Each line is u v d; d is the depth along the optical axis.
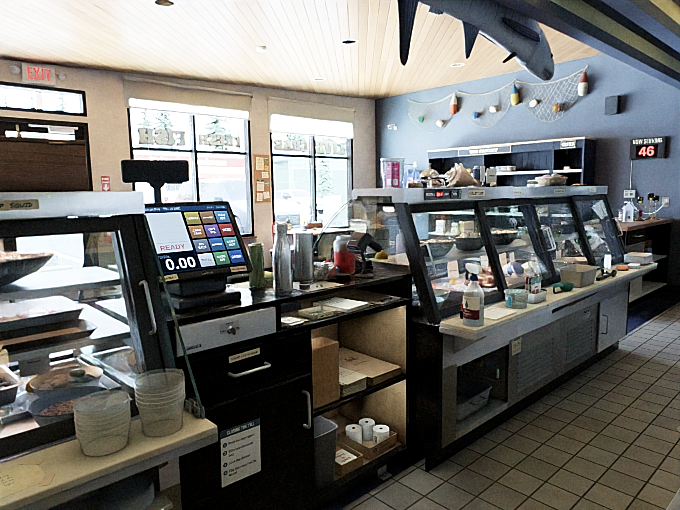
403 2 2.487
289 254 1.770
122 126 6.152
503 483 2.166
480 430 2.558
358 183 9.051
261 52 5.455
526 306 2.359
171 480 1.337
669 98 5.804
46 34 4.494
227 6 3.988
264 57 5.681
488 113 7.520
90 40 4.734
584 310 3.253
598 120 6.393
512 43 3.177
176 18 4.220
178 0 3.811
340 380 2.049
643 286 5.806
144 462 1.100
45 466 1.043
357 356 2.386
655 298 5.696
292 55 5.647
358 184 9.053
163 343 1.363
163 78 6.453
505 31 3.075
